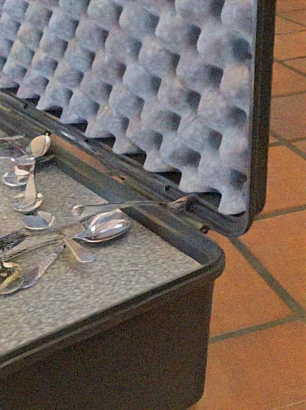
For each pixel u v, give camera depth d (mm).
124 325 491
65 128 742
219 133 550
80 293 526
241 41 495
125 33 602
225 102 518
